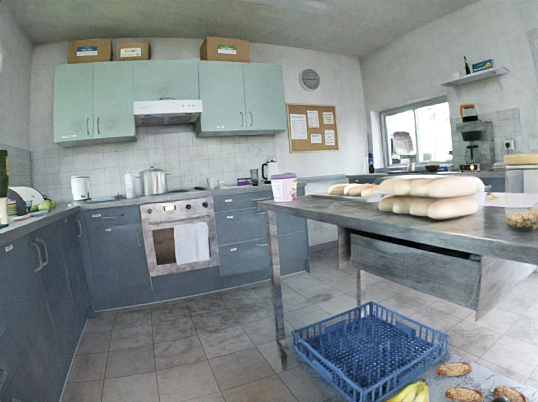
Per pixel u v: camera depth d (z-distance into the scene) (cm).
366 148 382.1
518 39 179.5
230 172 304.4
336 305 205.0
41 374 82.7
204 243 231.4
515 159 38.2
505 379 75.1
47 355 94.6
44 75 220.9
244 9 235.7
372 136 373.4
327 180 355.3
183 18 237.4
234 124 271.2
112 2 188.2
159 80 240.2
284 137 330.2
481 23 208.1
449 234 45.6
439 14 240.3
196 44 283.7
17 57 179.4
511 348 113.0
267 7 235.5
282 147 329.5
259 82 280.2
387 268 72.8
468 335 136.8
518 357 104.1
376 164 377.5
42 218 115.4
